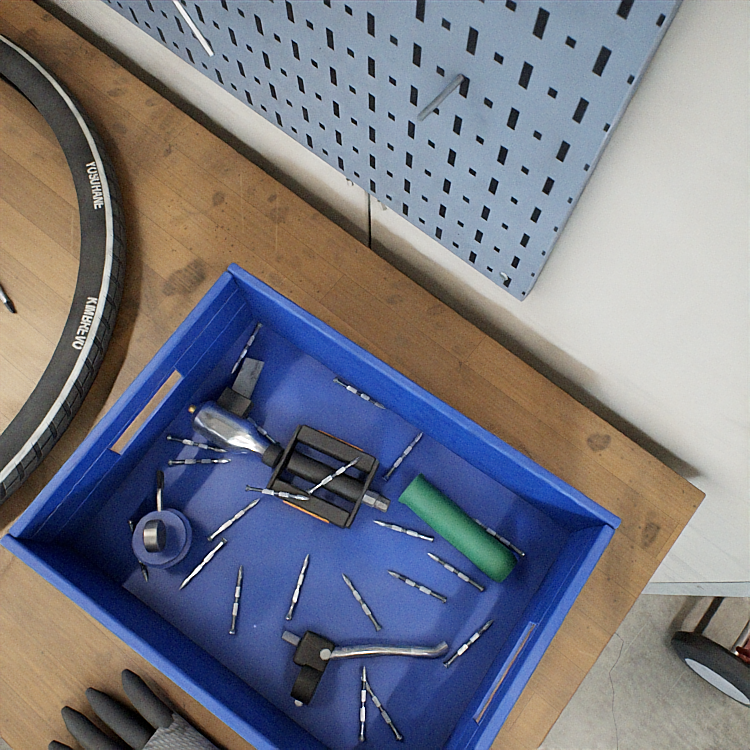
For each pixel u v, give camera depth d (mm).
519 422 710
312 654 619
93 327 701
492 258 609
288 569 658
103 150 769
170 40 698
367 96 538
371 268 760
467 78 443
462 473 684
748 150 368
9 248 767
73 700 638
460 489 679
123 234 745
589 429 708
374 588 653
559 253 564
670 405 642
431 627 643
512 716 633
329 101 583
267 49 584
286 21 531
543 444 704
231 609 648
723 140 373
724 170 389
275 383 710
